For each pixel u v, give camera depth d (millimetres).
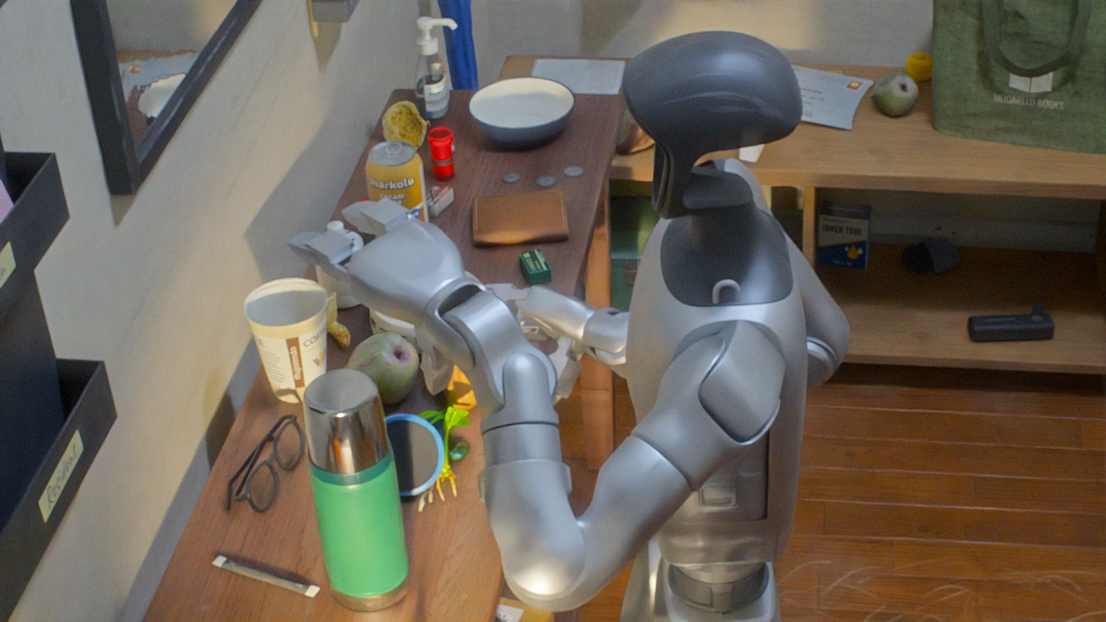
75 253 1567
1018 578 2759
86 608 1618
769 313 1428
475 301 1387
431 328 1394
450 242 1448
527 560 1327
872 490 2948
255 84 2028
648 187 3449
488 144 2324
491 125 2277
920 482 2958
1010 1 2778
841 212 3273
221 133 1926
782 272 1455
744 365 1379
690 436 1353
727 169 1599
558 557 1327
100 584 1649
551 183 2233
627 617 1863
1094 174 2846
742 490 1513
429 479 1751
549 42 3302
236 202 1986
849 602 2739
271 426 1866
